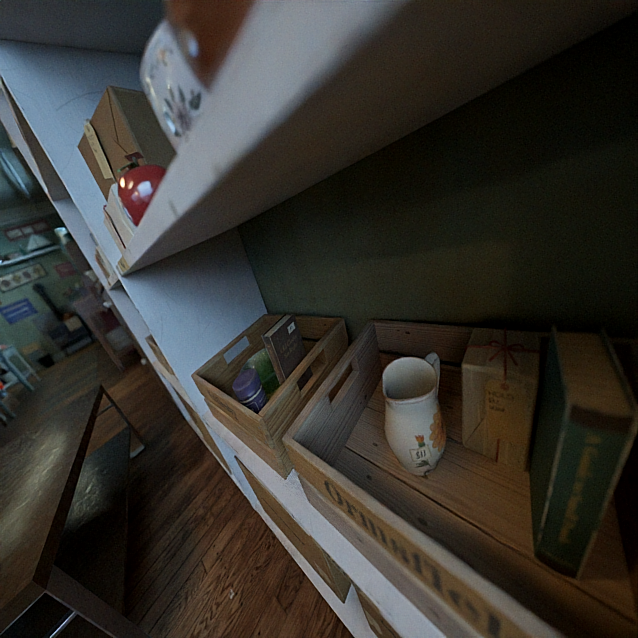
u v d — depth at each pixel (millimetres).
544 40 127
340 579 504
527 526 236
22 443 1058
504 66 148
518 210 281
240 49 65
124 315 1103
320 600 626
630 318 259
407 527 178
